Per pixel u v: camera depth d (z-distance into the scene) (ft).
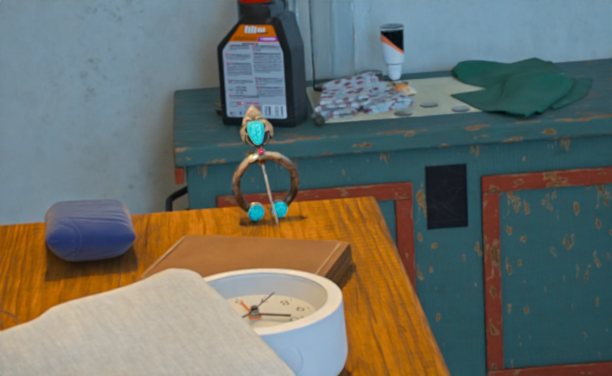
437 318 7.245
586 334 7.318
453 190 7.076
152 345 2.217
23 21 8.084
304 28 8.198
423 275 7.184
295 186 3.394
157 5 8.111
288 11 7.119
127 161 8.319
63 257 3.140
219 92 7.892
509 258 7.192
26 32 8.100
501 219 7.140
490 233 7.126
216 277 2.628
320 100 7.301
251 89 7.105
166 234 3.350
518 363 7.333
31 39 8.111
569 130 6.975
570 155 7.083
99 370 2.156
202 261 2.989
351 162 7.018
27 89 8.178
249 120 3.370
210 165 6.974
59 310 2.238
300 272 2.631
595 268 7.235
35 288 3.067
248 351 2.247
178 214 3.485
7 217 8.353
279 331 2.384
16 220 8.361
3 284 3.101
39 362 2.146
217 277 2.627
